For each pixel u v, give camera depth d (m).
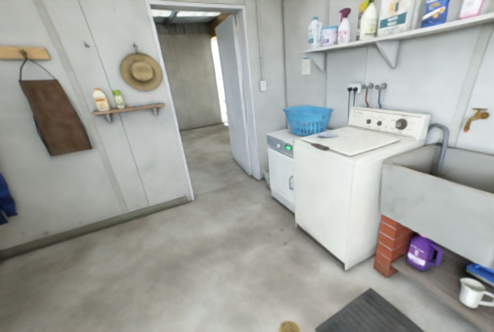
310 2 2.269
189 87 6.278
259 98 2.864
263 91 2.859
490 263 1.064
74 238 2.368
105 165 2.306
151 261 1.979
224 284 1.707
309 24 2.351
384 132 1.796
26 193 2.105
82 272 1.937
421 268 1.512
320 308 1.484
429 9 1.344
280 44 2.768
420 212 1.255
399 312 1.423
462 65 1.396
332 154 1.503
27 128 1.972
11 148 1.970
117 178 2.398
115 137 2.273
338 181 1.519
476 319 1.250
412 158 1.465
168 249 2.100
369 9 1.583
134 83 2.200
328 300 1.530
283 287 1.645
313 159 1.692
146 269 1.901
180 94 6.227
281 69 2.878
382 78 1.827
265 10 2.561
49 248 2.263
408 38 1.602
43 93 1.901
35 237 2.243
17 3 1.758
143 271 1.884
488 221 1.009
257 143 3.056
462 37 1.370
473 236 1.075
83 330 1.497
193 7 2.269
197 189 3.151
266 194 2.882
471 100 1.399
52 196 2.195
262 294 1.607
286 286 1.651
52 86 1.905
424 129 1.589
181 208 2.732
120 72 2.130
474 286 1.318
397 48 1.663
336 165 1.497
